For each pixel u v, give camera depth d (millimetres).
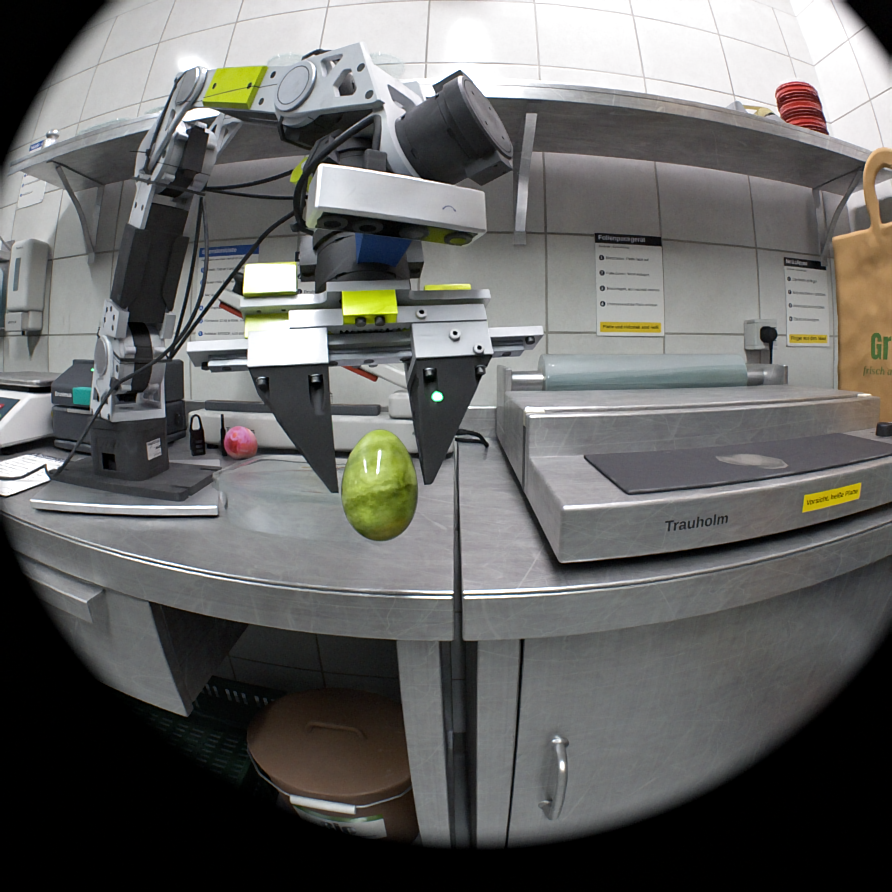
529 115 795
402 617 325
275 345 248
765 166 932
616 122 817
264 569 339
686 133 829
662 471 418
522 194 933
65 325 961
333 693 681
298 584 323
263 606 321
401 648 356
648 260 1013
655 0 1027
